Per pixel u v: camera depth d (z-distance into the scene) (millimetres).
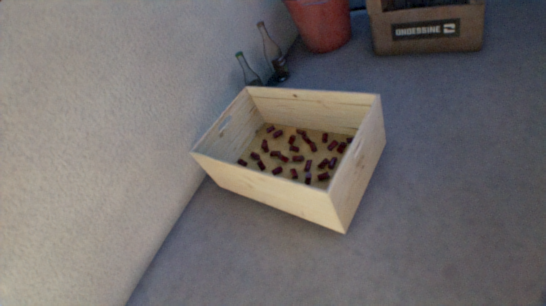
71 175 577
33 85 494
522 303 411
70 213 579
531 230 478
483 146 634
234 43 996
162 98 766
